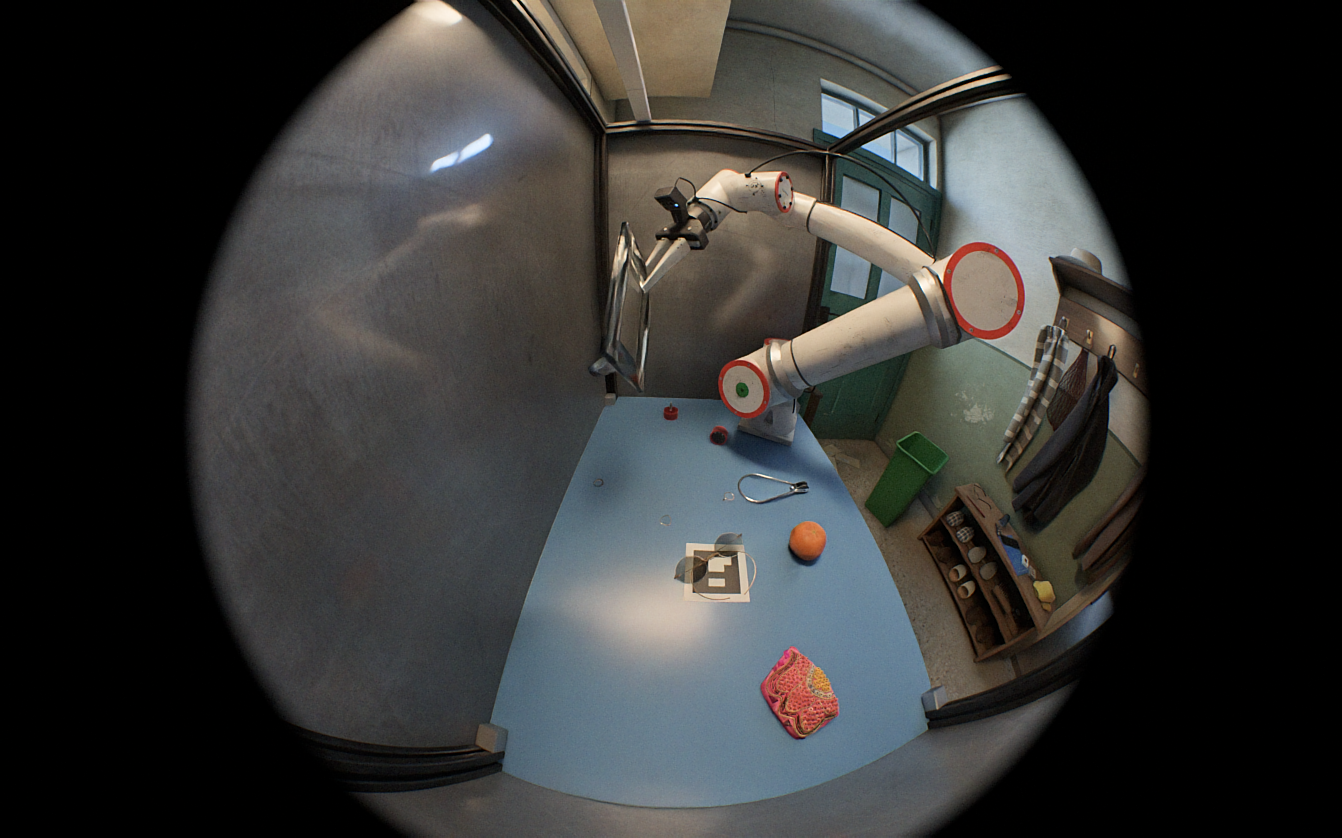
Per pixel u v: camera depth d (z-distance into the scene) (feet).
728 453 1.887
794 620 0.882
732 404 1.647
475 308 0.656
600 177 1.402
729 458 1.840
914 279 0.671
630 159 1.364
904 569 2.990
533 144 0.641
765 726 0.514
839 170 2.740
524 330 0.982
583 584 1.048
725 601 0.996
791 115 2.238
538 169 0.754
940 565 2.661
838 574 1.039
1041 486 1.069
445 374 0.570
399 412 0.415
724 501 1.507
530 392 1.088
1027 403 1.455
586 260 1.592
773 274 1.863
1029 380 1.425
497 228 0.653
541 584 1.017
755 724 0.527
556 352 1.330
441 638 0.420
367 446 0.321
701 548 1.240
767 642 0.816
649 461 1.804
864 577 0.993
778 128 2.465
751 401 1.522
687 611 0.962
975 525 2.524
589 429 2.001
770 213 1.227
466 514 0.657
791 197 1.098
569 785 0.297
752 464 1.785
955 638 1.604
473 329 0.666
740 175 1.092
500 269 0.738
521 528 0.994
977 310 0.459
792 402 1.901
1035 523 1.132
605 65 1.154
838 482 1.602
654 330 2.215
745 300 2.017
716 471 1.727
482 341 0.721
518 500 0.989
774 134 1.096
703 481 1.648
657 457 1.841
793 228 1.613
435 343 0.515
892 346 0.851
